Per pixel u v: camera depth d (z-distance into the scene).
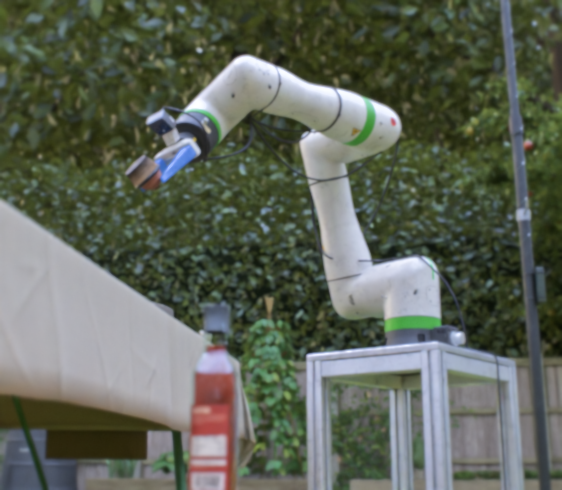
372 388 8.098
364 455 7.920
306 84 1.903
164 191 9.810
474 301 8.849
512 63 2.508
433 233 9.820
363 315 2.168
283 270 9.126
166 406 1.276
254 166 10.048
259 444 7.272
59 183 10.173
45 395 0.824
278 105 1.843
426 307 2.015
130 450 2.007
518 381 8.004
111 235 9.936
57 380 0.850
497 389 2.070
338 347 9.048
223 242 10.947
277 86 1.815
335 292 2.187
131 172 1.603
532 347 2.271
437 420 1.744
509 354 8.614
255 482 7.056
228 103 1.809
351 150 2.116
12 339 0.775
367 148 2.079
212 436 0.877
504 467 1.866
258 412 7.451
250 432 1.912
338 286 2.176
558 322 8.806
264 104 1.826
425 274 2.038
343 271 2.166
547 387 7.930
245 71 1.766
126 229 9.701
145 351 1.214
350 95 1.991
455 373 1.884
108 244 9.490
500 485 6.770
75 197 10.042
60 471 7.627
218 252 9.326
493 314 8.679
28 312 0.821
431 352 1.787
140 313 1.222
